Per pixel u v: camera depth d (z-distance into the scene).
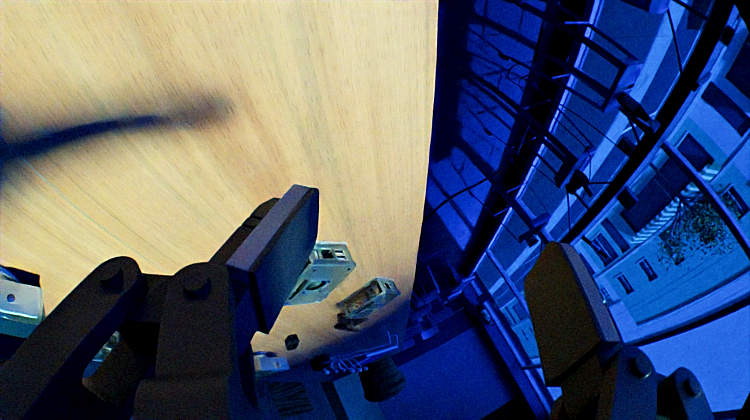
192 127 0.159
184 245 0.235
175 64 0.124
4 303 0.108
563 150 1.512
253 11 0.123
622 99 1.038
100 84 0.106
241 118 0.171
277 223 0.061
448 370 4.656
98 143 0.129
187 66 0.129
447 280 5.220
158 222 0.201
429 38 0.179
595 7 1.179
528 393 3.911
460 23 1.266
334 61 0.168
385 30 0.163
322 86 0.180
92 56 0.093
